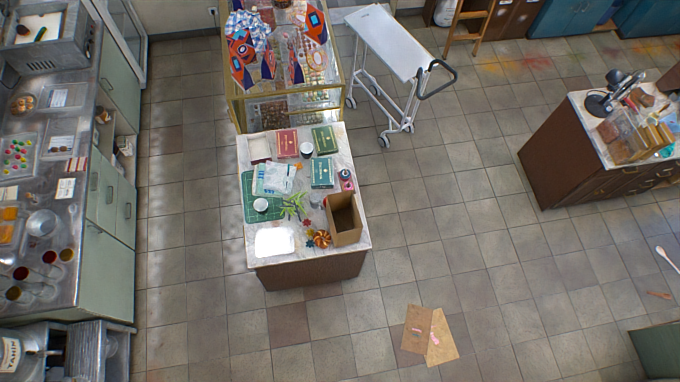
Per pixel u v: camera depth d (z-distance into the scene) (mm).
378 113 3816
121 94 3226
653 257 3298
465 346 2945
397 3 4215
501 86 4021
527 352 2942
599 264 3255
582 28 4222
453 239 3302
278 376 2812
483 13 3752
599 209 3471
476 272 3189
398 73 2865
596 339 2998
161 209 3316
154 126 3660
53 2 2691
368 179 3510
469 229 3345
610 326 3043
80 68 2790
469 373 2866
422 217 3375
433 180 3530
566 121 2961
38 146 2509
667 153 2662
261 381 2793
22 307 2089
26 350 2046
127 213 3013
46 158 2475
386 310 3036
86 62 2724
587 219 3426
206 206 3343
